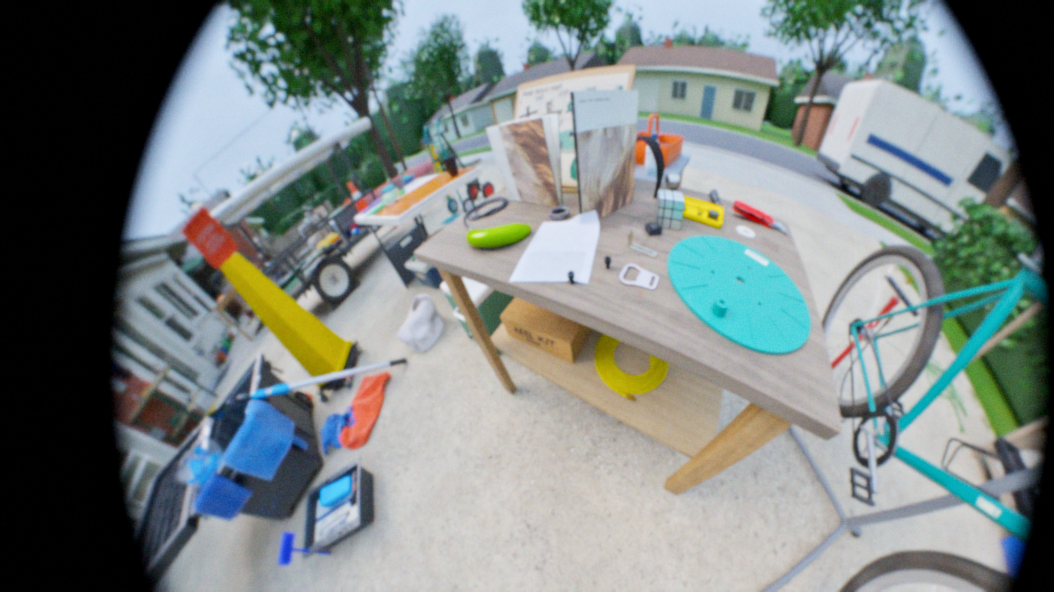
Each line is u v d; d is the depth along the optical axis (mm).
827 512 629
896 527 489
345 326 1700
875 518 428
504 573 695
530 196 560
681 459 874
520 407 1075
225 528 607
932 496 472
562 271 370
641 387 739
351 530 656
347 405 1164
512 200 621
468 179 1069
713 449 449
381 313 1695
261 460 548
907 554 209
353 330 1632
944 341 920
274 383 850
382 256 2515
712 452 450
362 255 2798
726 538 683
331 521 698
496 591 659
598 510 806
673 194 408
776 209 2307
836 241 1881
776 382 226
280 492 663
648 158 690
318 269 1628
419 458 955
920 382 800
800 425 215
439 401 1128
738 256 362
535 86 537
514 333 878
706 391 705
